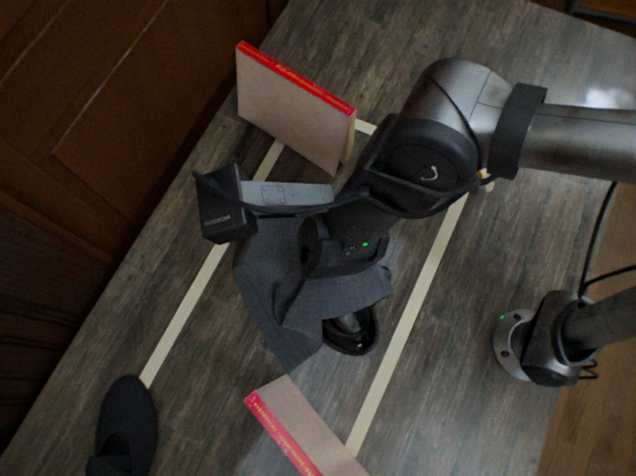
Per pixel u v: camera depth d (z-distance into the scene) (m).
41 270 0.632
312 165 0.746
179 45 0.840
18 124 0.583
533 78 0.800
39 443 0.610
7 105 0.556
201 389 0.632
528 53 0.818
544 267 0.685
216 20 0.920
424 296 0.672
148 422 0.594
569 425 1.314
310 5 0.861
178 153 1.004
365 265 0.517
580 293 0.506
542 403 0.621
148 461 0.576
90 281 0.756
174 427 0.616
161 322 0.664
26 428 0.617
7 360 0.650
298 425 0.526
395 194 0.353
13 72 0.545
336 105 0.619
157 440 0.611
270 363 0.643
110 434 0.575
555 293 0.553
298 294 0.596
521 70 0.806
